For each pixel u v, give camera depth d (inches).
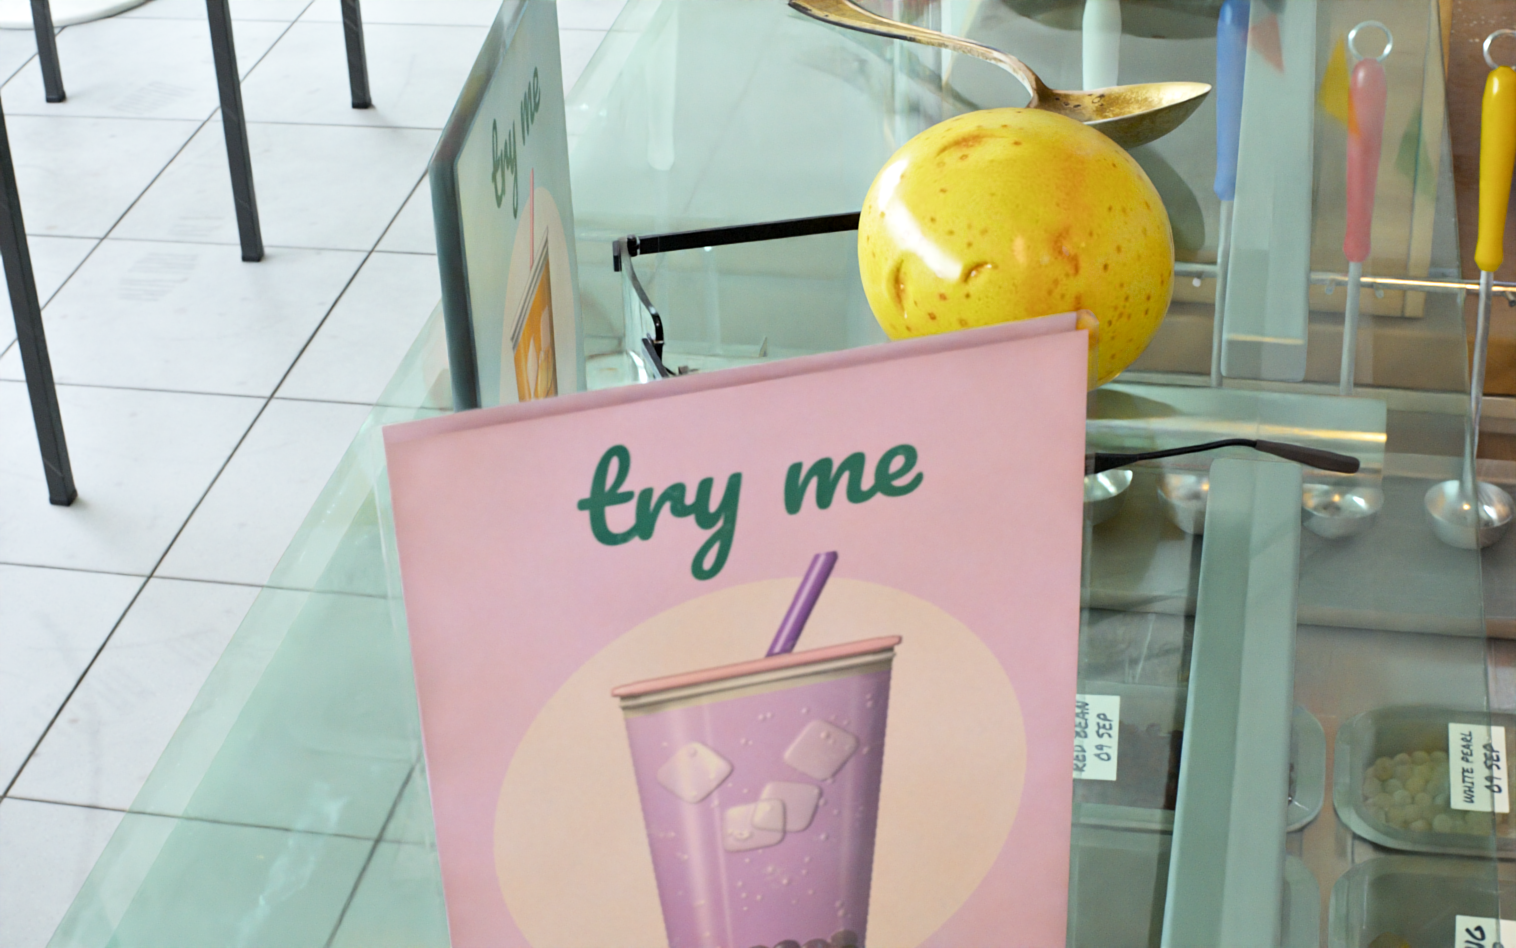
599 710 14.66
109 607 113.88
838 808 15.45
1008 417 14.34
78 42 169.93
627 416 13.74
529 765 14.73
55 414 118.89
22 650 111.36
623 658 14.52
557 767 14.79
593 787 14.92
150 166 152.66
